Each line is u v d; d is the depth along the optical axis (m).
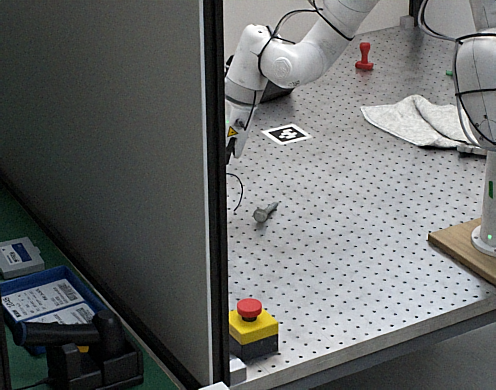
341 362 1.953
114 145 1.935
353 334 1.975
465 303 2.058
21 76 2.269
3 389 1.630
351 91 2.917
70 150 2.126
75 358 1.719
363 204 2.387
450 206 2.377
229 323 1.911
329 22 2.189
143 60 1.755
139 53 1.761
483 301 2.071
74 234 2.216
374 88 2.933
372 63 3.047
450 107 2.738
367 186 2.458
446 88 2.930
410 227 2.301
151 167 1.823
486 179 2.150
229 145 2.245
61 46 2.041
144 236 1.915
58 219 2.278
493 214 2.152
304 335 1.974
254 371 1.884
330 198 2.412
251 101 2.223
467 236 2.235
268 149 2.622
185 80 1.647
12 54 2.285
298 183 2.476
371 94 2.899
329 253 2.214
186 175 1.718
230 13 3.052
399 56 3.130
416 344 2.043
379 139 2.665
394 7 3.313
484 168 2.530
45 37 2.101
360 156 2.587
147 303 1.973
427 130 2.696
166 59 1.684
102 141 1.978
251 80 2.201
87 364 1.766
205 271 1.739
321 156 2.588
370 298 2.074
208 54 1.594
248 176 2.504
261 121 2.759
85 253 2.187
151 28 1.704
